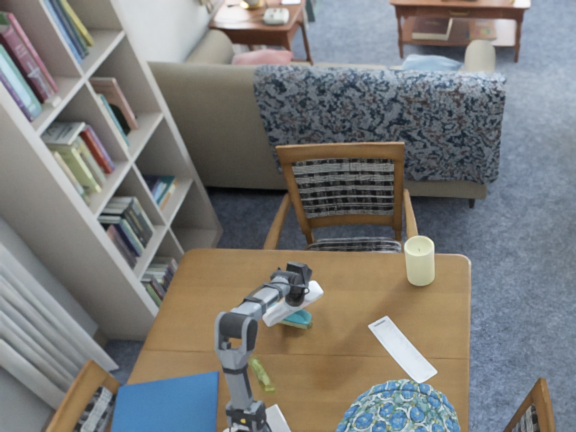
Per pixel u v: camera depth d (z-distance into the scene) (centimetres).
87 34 211.5
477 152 286.7
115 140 223.8
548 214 325.2
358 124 279.9
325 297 192.1
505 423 246.2
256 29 340.7
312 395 169.4
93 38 218.7
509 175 346.2
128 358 267.4
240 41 351.5
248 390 141.9
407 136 282.5
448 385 171.2
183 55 327.2
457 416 165.0
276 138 290.4
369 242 247.6
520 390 256.0
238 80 269.3
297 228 319.4
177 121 287.6
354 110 273.5
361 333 183.0
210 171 314.1
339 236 315.4
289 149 223.0
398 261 202.0
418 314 187.6
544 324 278.1
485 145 281.3
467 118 272.3
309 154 225.7
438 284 195.4
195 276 198.1
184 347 180.1
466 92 263.1
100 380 165.7
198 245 304.7
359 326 184.7
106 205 238.6
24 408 226.8
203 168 312.7
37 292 213.3
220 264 201.5
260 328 184.4
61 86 198.6
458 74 265.8
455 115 271.4
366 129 280.7
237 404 143.2
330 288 194.5
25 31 189.7
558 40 443.9
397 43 442.3
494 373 261.4
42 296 215.4
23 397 225.9
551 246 309.9
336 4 482.1
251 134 290.3
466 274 198.1
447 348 179.3
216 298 192.1
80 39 206.6
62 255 224.8
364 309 188.9
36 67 186.3
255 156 302.4
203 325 185.3
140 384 170.9
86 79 203.9
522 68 419.5
